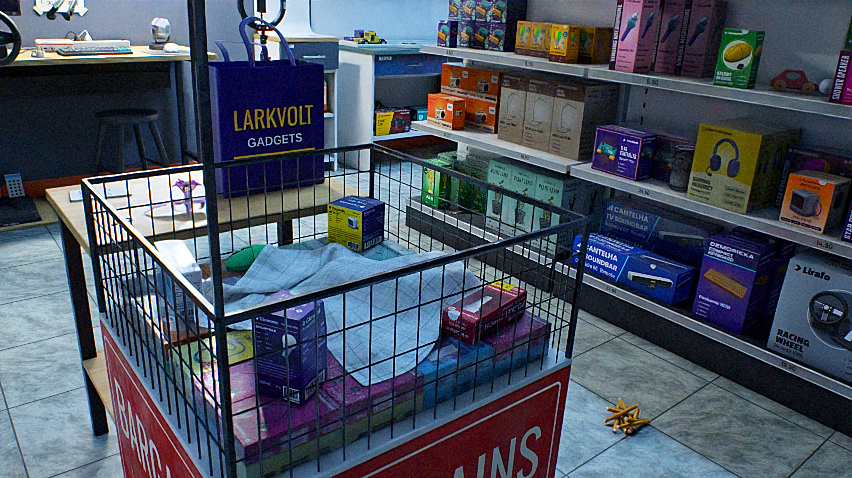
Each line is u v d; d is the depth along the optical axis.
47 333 1.992
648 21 2.038
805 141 1.912
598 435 1.646
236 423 0.750
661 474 1.514
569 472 1.510
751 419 1.734
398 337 0.954
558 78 2.460
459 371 0.911
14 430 1.549
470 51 2.593
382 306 1.019
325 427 0.781
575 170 2.254
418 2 4.359
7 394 1.684
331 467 0.773
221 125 1.300
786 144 1.863
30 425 1.571
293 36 3.558
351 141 4.038
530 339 0.957
